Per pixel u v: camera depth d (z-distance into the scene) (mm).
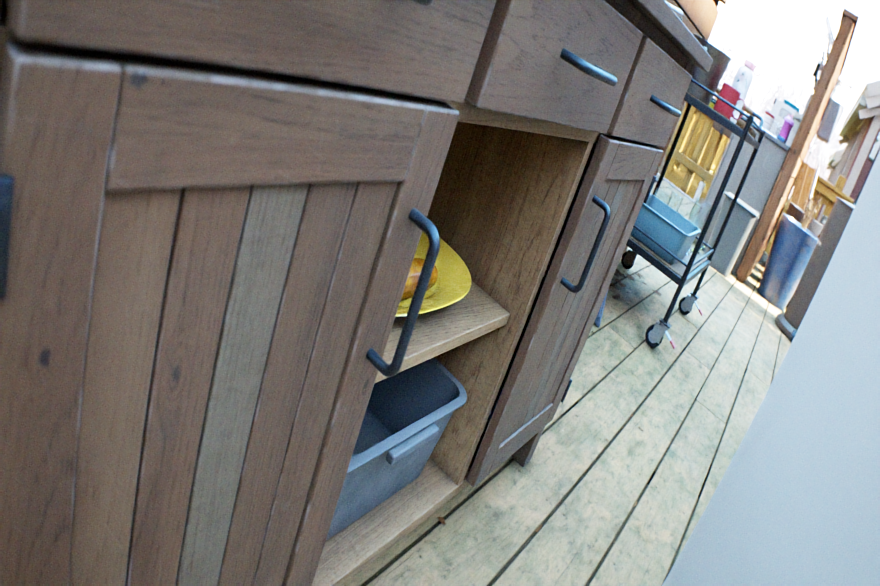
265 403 505
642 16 891
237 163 369
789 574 644
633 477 1693
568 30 659
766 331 3797
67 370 323
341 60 405
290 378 520
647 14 848
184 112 322
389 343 785
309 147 416
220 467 489
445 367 1106
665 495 1693
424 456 1042
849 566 576
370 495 927
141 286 352
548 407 1357
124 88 287
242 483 524
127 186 311
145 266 348
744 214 4339
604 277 1289
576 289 1008
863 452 591
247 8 327
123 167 304
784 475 684
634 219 1278
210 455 472
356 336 574
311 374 544
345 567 864
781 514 675
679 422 2114
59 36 249
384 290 576
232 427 481
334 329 544
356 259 527
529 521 1355
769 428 722
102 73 274
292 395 533
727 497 761
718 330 3266
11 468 314
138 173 314
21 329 289
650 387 2238
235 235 400
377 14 414
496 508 1341
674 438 2006
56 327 307
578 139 883
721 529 757
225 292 414
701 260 2949
